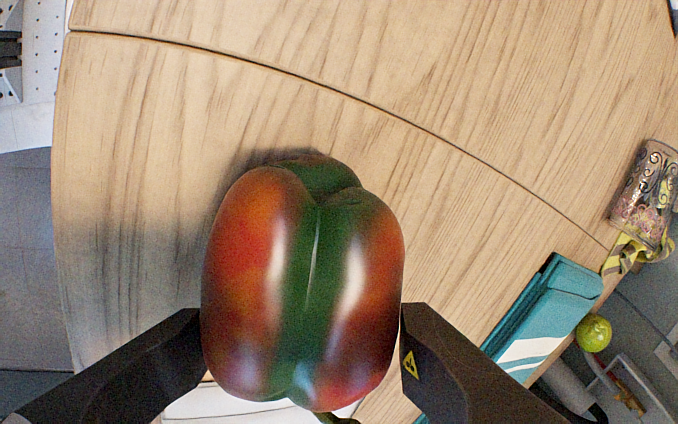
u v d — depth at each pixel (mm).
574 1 95
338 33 94
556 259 236
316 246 88
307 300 92
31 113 384
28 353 1178
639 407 376
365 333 96
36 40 304
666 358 360
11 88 310
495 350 289
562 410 457
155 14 72
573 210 215
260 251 82
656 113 172
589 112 152
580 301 287
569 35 111
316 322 93
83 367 152
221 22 81
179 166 109
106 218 110
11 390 1112
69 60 70
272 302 87
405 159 140
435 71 114
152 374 108
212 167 114
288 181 81
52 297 1076
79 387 87
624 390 393
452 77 117
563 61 122
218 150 111
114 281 129
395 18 95
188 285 145
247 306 87
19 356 1166
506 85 126
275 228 80
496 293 248
